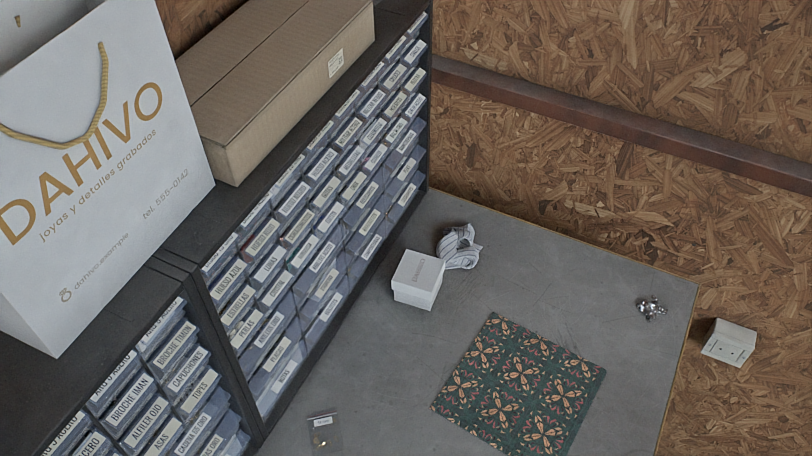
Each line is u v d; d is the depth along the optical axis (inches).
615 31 36.75
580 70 39.51
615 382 36.35
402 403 35.64
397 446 34.13
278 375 34.77
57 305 20.11
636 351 37.56
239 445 33.41
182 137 22.89
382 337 38.24
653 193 43.50
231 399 29.99
